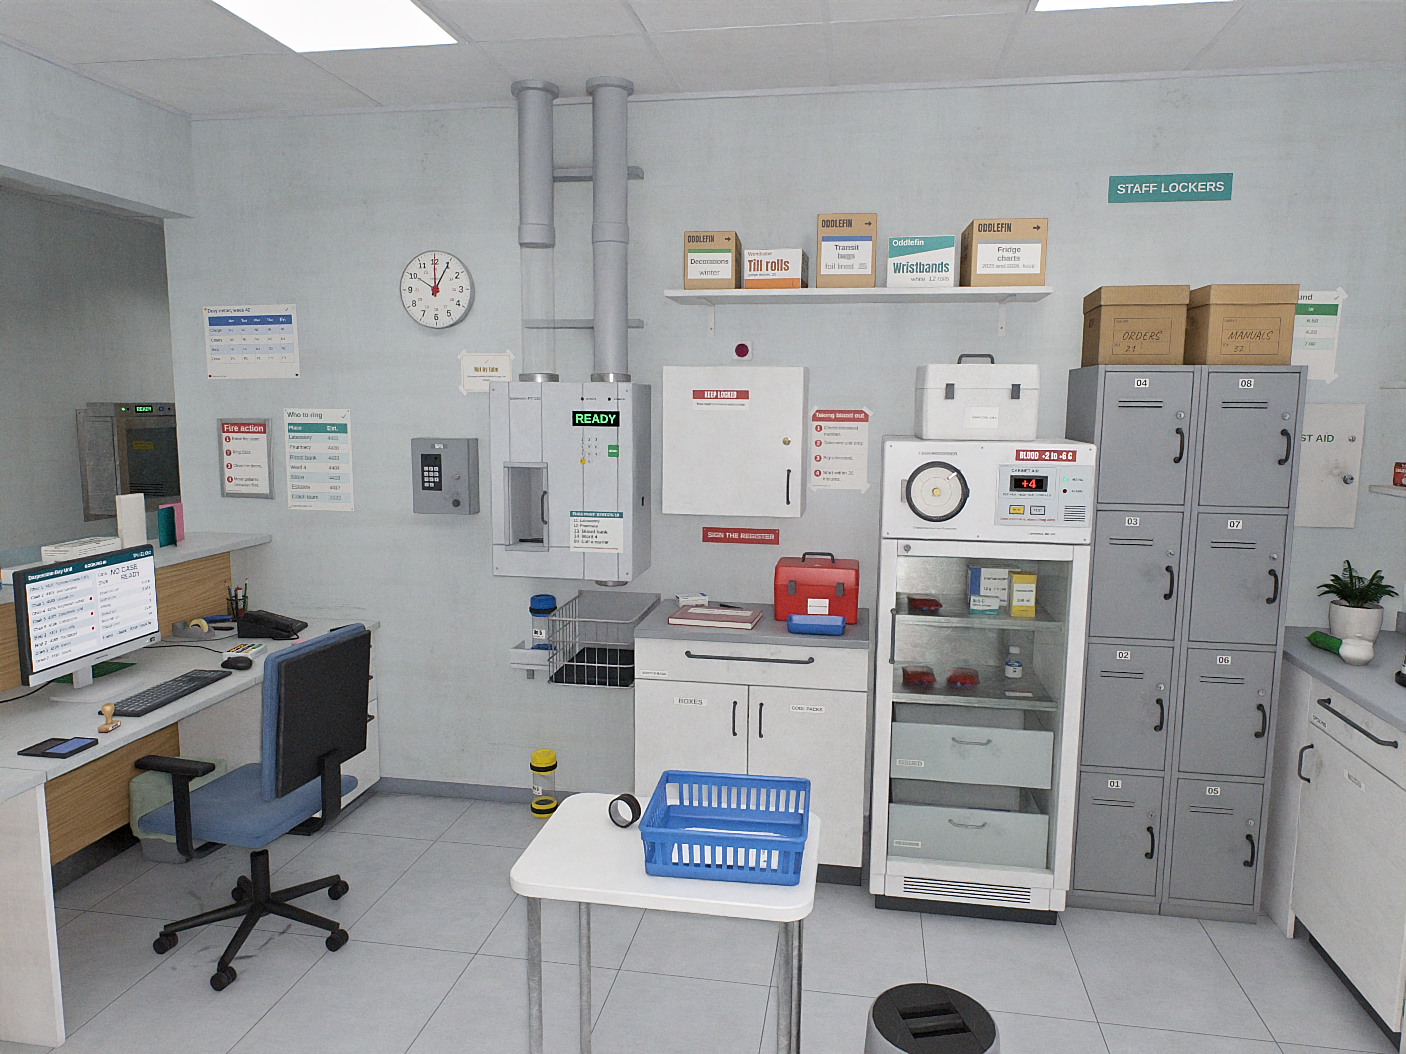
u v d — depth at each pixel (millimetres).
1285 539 2922
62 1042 2464
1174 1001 2687
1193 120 3230
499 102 3596
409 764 4031
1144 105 3249
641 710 3294
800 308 3525
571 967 2821
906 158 3397
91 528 5823
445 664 3945
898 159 3402
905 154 3396
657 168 3547
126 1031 2519
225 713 3636
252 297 3882
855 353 3512
